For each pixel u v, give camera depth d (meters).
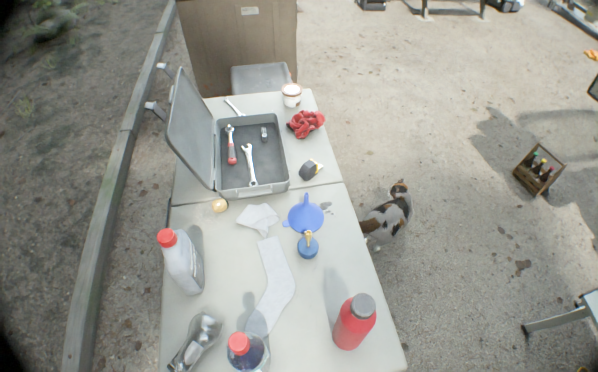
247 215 0.937
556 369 1.266
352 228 0.931
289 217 0.937
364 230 1.503
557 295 1.524
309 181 1.050
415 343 1.384
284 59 2.182
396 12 4.086
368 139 2.318
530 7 4.791
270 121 1.214
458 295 1.539
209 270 0.830
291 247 0.883
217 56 2.060
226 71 2.160
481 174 2.109
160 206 1.860
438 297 1.532
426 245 1.732
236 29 1.946
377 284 0.817
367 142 2.295
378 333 0.733
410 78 2.920
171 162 2.112
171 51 3.198
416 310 1.488
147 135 2.293
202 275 0.795
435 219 1.851
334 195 1.013
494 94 2.804
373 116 2.507
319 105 2.588
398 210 1.544
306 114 1.251
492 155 2.241
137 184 1.974
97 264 1.495
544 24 4.271
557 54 3.554
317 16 3.874
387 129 2.401
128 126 2.200
